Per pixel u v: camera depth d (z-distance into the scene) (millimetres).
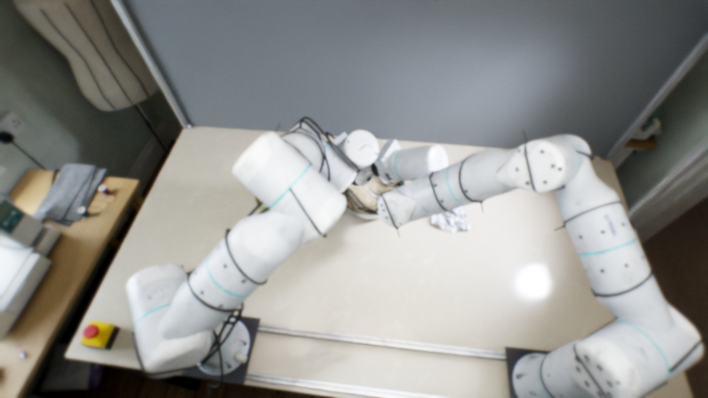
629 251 644
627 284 641
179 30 1193
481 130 1405
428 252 1220
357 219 1299
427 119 1392
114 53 1625
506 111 1313
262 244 578
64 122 1860
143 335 652
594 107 1250
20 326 1254
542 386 849
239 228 591
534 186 661
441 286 1152
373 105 1366
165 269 731
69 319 1988
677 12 957
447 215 1284
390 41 1139
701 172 1291
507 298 1125
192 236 1272
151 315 665
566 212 697
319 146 734
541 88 1214
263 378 993
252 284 609
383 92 1310
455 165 814
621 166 1735
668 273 2086
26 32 1610
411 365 1023
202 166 1453
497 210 1308
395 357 1036
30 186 1610
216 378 989
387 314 1106
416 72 1223
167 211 1334
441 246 1232
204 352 689
